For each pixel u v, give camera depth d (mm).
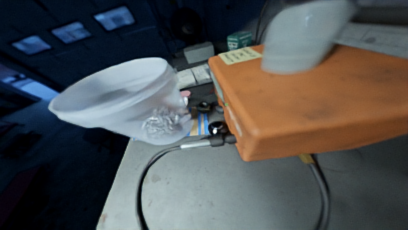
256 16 631
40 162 1556
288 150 156
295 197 176
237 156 238
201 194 205
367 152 196
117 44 2271
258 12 604
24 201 1095
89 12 1843
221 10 1131
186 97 385
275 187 189
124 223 200
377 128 105
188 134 303
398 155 184
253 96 128
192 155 261
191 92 449
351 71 123
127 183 248
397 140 198
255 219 169
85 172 1281
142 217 200
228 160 236
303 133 98
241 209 180
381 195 158
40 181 1329
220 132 262
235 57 213
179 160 260
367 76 113
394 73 108
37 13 1800
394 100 90
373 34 254
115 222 203
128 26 2042
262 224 164
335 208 159
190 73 565
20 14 1793
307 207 166
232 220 173
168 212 197
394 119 89
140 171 262
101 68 2670
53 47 2214
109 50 2352
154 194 222
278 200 178
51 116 2518
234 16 895
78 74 2746
